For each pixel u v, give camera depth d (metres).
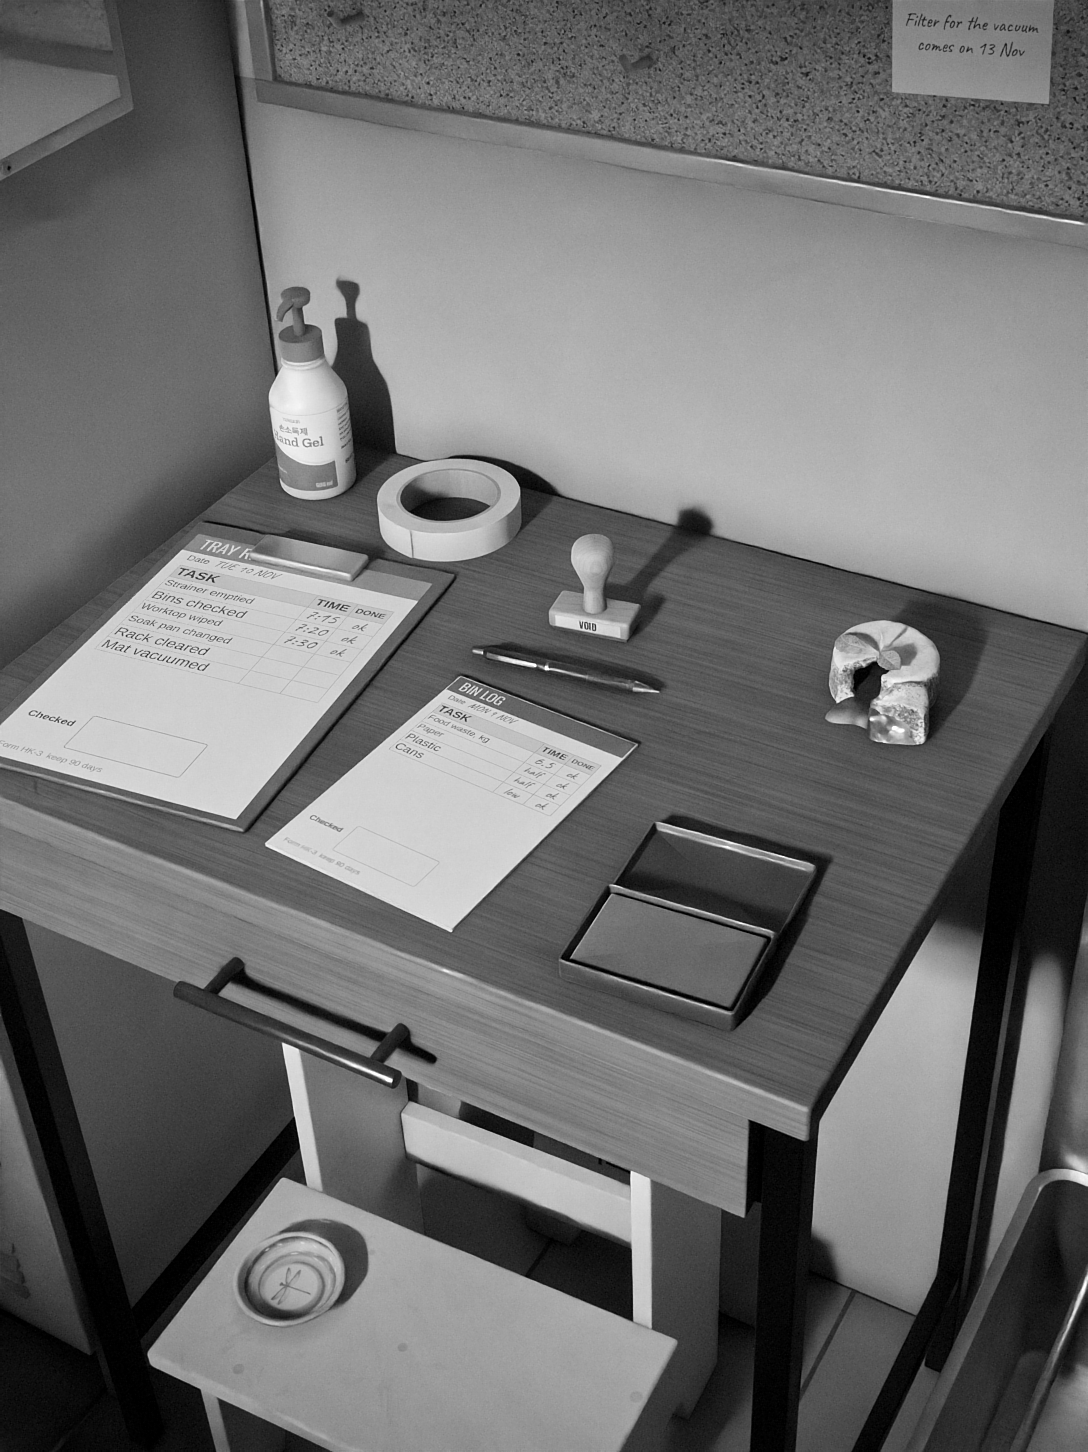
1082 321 1.266
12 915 1.447
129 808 1.282
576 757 1.300
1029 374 1.306
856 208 1.302
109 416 1.479
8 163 1.297
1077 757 1.463
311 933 1.200
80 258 1.402
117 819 1.273
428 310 1.536
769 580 1.461
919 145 1.240
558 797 1.268
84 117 1.350
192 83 1.456
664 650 1.396
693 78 1.293
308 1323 1.669
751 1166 1.137
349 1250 1.727
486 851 1.229
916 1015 1.704
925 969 1.667
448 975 1.153
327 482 1.567
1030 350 1.296
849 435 1.405
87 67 1.338
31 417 1.404
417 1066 1.242
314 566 1.479
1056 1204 1.676
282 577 1.483
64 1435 1.876
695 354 1.432
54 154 1.350
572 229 1.425
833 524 1.455
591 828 1.247
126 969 1.705
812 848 1.223
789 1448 1.312
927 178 1.250
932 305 1.314
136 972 1.720
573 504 1.558
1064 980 1.594
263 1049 1.957
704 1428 1.853
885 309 1.333
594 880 1.208
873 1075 1.775
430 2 1.362
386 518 1.506
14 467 1.403
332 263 1.558
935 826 1.235
